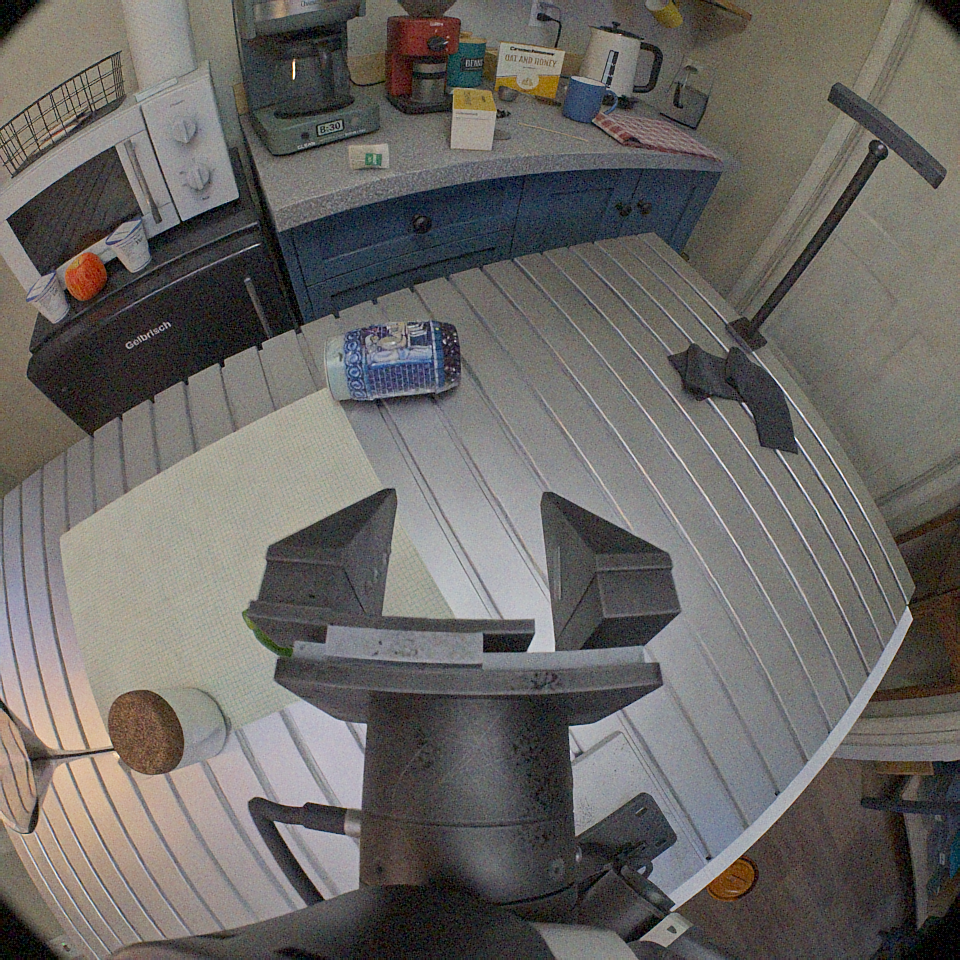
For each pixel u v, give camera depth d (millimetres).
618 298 593
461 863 67
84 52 244
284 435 435
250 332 653
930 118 379
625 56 654
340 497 413
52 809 193
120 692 292
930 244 641
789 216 1017
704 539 434
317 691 98
